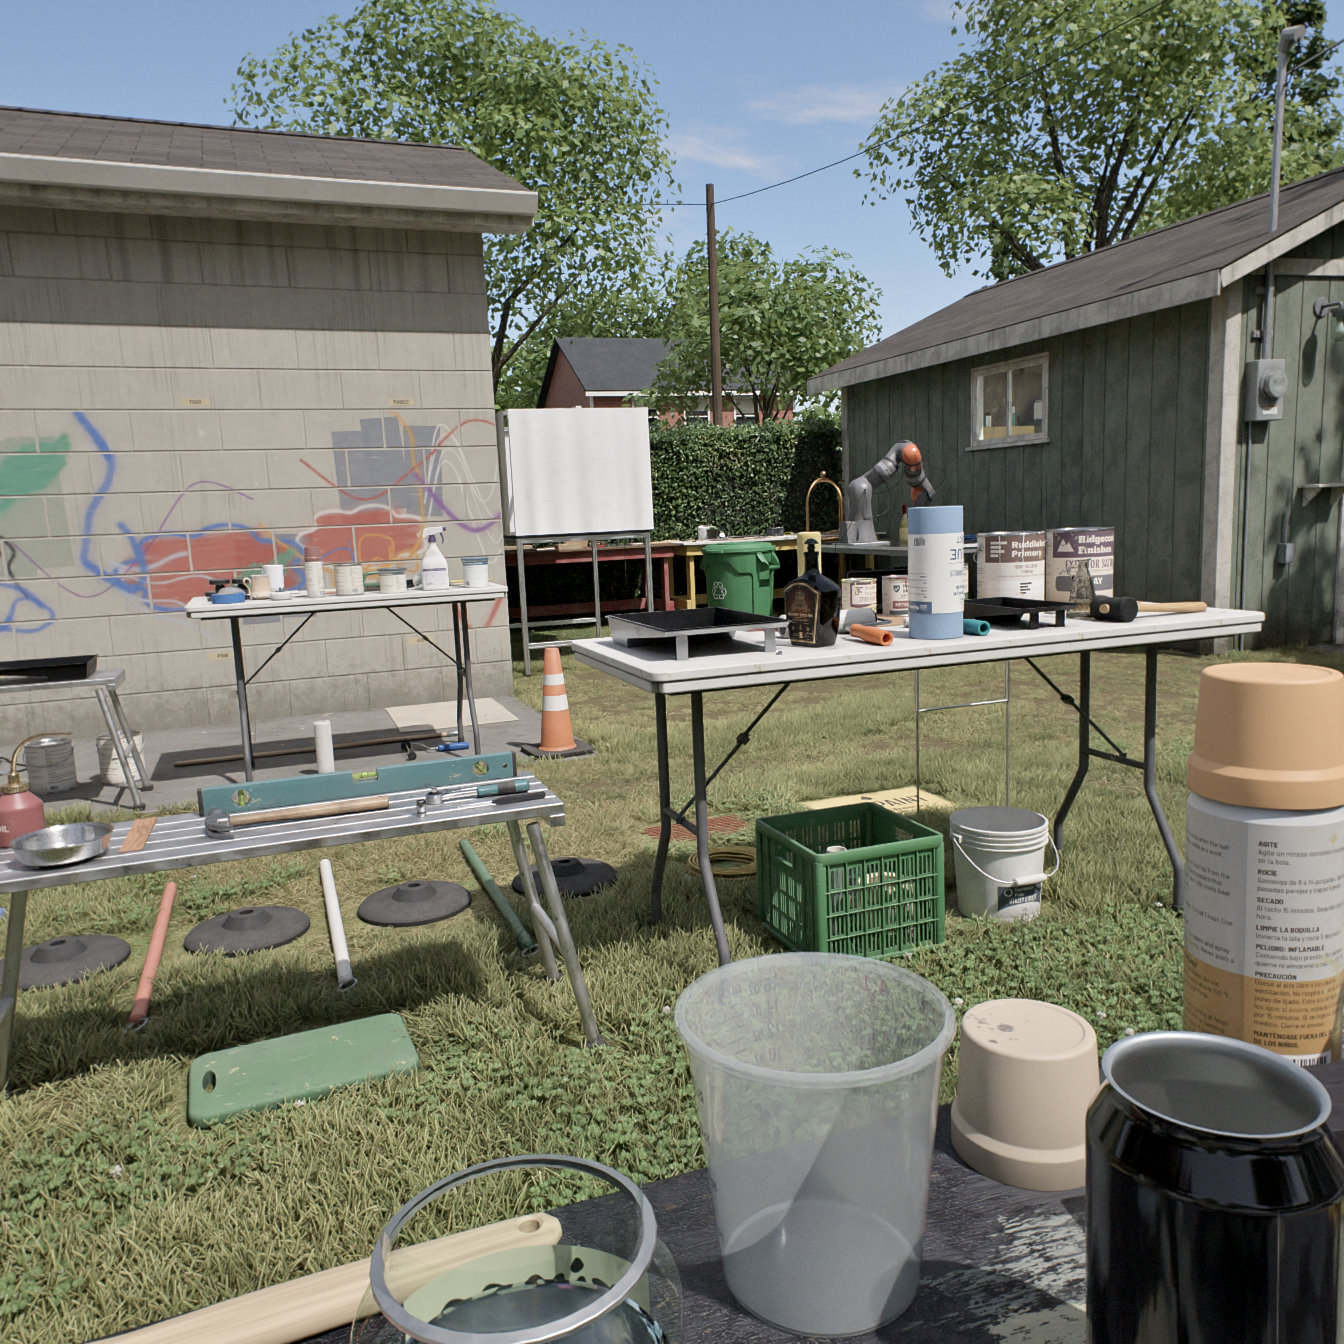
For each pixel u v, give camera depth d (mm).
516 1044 2094
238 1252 1584
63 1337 1421
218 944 2716
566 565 9705
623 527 7093
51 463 5417
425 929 2815
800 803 3777
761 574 8370
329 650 5975
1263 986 493
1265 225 6589
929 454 9164
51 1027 2300
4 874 1800
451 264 5952
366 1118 1948
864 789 3939
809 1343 380
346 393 5845
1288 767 478
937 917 2518
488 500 6174
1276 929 487
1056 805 3491
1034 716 5142
